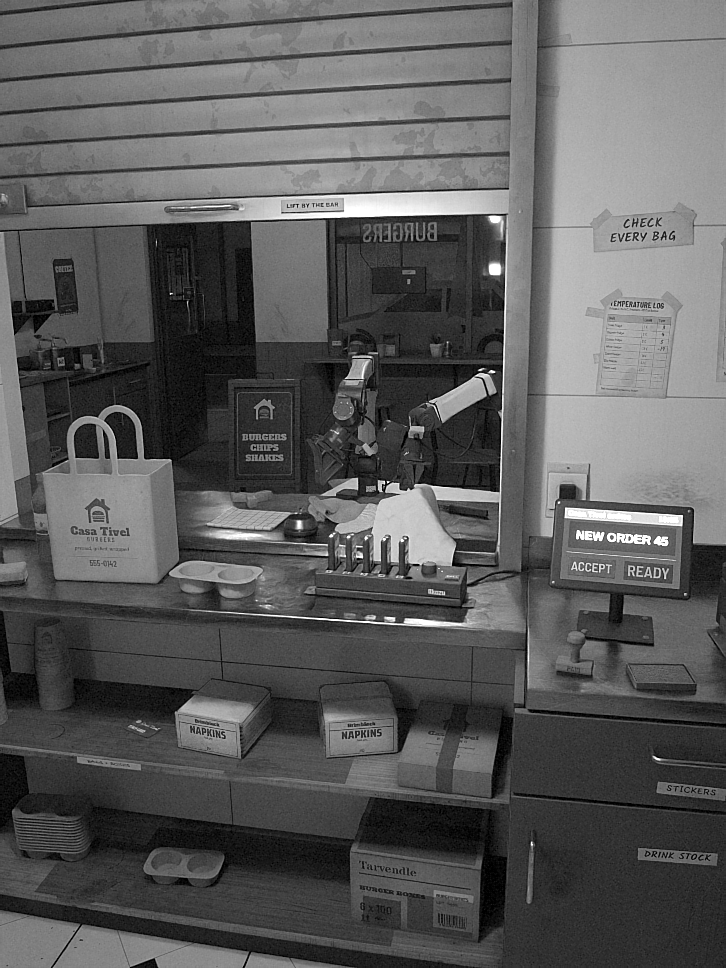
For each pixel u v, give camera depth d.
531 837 1.378
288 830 2.223
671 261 1.682
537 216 1.712
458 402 2.181
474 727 1.853
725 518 1.790
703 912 1.374
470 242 6.164
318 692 2.097
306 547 1.970
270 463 5.648
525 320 1.706
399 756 1.851
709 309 1.691
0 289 2.113
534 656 1.444
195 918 1.914
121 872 2.067
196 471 6.782
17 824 2.078
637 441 1.786
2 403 2.141
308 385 6.610
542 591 1.737
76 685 2.190
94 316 6.703
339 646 2.052
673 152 1.630
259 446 5.648
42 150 1.839
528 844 1.406
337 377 6.547
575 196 1.687
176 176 1.794
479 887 1.793
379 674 2.050
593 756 1.341
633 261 1.697
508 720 1.992
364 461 2.520
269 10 1.669
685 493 1.794
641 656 1.436
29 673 2.258
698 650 1.454
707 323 1.698
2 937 1.989
